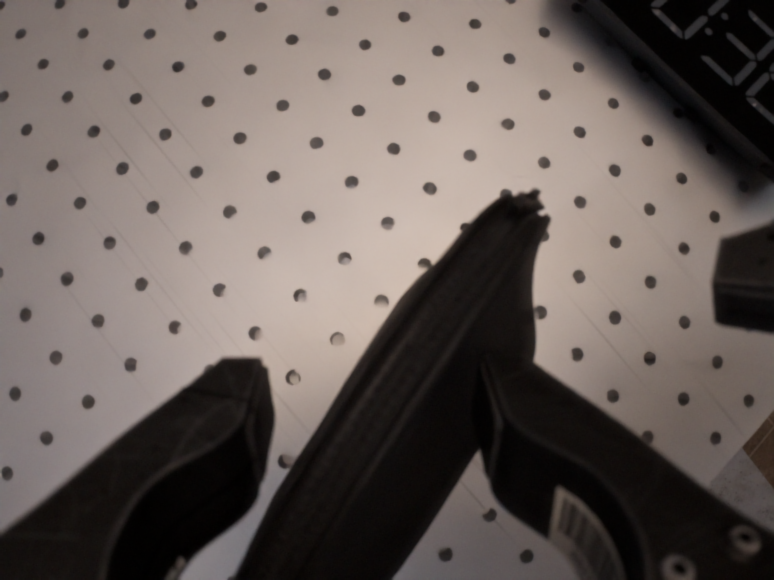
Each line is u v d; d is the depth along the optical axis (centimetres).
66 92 23.8
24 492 21.1
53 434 21.5
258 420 9.7
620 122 24.8
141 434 8.5
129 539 7.0
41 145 23.3
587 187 24.2
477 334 10.4
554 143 24.4
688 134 24.9
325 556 9.2
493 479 9.9
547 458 8.5
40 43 24.0
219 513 9.0
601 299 23.5
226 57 24.3
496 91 24.7
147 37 24.7
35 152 23.2
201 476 8.4
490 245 10.7
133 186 23.2
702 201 24.4
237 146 23.7
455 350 9.2
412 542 13.7
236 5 24.7
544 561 21.7
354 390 9.1
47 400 21.7
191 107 23.9
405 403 9.0
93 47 24.1
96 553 6.4
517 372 10.2
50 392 21.7
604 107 24.9
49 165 23.4
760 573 6.0
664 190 24.4
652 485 7.5
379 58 24.6
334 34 24.7
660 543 6.6
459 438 12.3
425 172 23.9
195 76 24.1
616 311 23.4
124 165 23.7
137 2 24.5
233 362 10.4
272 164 23.6
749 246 7.9
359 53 24.6
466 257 10.3
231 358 10.5
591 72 25.1
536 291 23.4
